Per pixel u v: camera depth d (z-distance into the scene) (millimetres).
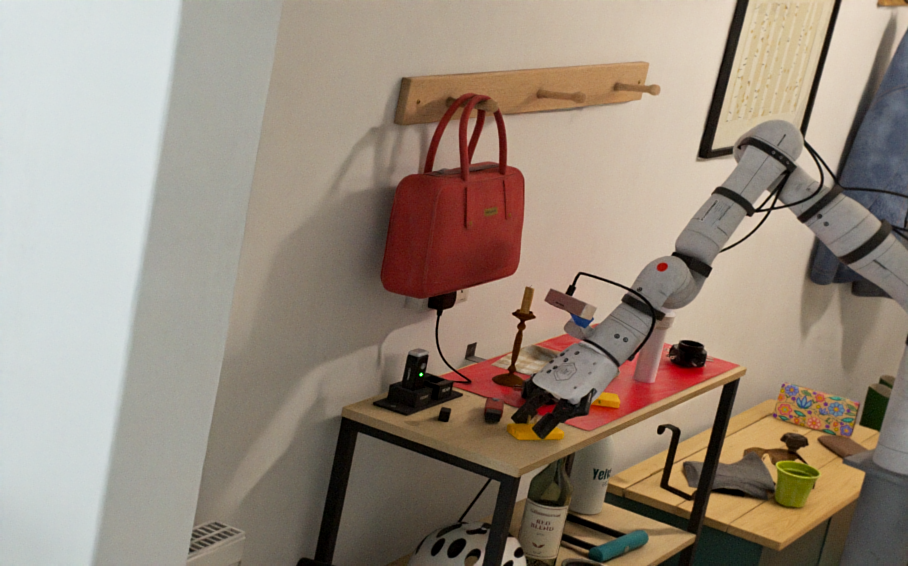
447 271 2730
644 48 3380
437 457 2747
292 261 2605
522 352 3232
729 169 3949
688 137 3697
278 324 2627
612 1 3204
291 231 2578
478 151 2967
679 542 3429
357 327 2821
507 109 2966
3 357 1758
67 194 1684
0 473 1784
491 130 2982
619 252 3590
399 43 2659
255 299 2556
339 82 2559
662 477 3823
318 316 2713
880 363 5527
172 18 1590
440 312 2928
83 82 1653
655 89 3241
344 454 2832
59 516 1753
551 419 2789
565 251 3376
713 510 3745
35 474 1761
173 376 1751
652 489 3809
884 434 3023
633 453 4013
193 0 1595
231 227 1751
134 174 1640
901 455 3003
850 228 2947
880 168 4472
